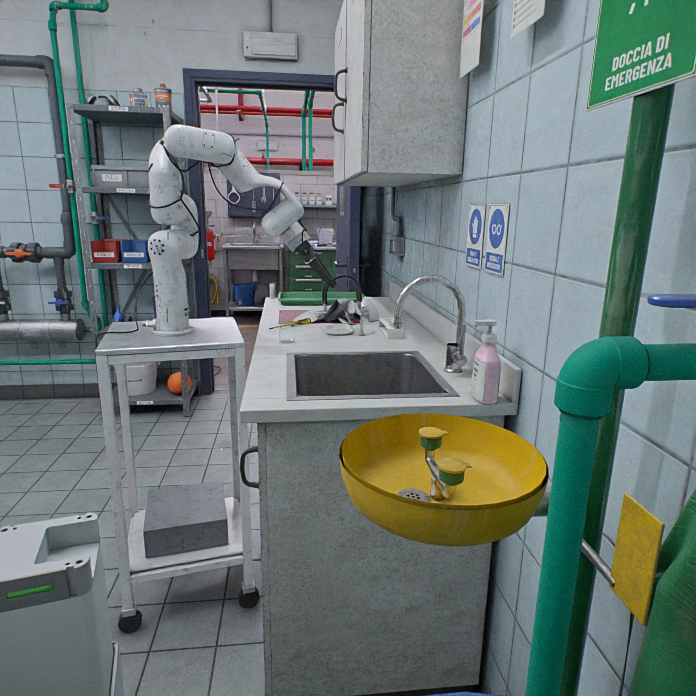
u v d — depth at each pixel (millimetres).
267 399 1169
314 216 6331
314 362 1537
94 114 2980
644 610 534
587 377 332
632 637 797
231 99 8639
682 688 574
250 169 1553
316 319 1954
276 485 1180
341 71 1786
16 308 3483
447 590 1307
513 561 1218
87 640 744
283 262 6430
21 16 3074
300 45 3277
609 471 725
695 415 667
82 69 3177
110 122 3264
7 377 3592
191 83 3259
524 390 1148
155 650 1597
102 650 787
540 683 399
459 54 1446
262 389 1233
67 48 3141
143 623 1699
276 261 5914
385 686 1363
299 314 2105
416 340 1723
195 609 1760
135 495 1908
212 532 1718
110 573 1926
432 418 840
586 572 764
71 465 2718
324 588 1265
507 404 1170
